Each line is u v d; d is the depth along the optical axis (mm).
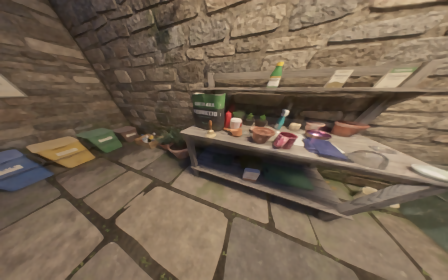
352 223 746
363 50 538
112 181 1067
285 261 576
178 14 729
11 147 1067
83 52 1329
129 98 1572
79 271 539
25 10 969
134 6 797
